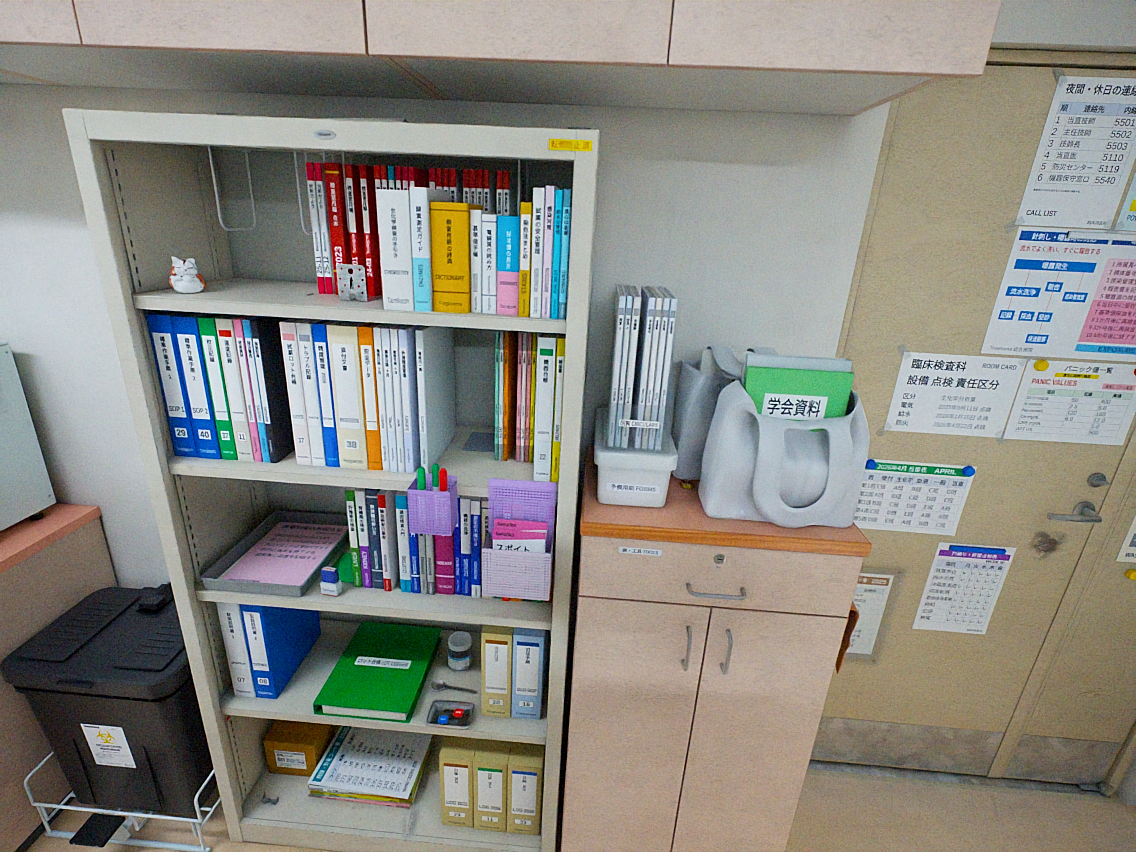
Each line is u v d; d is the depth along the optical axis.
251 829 1.541
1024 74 1.192
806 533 1.111
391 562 1.317
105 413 1.563
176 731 1.439
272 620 1.403
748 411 1.064
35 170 1.352
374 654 1.563
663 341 1.078
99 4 0.835
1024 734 1.784
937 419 1.457
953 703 1.763
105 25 0.844
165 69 1.074
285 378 1.222
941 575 1.612
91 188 0.981
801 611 1.155
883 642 1.703
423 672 1.510
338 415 1.164
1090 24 1.115
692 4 0.785
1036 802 1.783
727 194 1.265
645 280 1.341
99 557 1.687
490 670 1.379
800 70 0.809
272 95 1.260
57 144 1.328
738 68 0.814
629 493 1.170
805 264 1.304
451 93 1.165
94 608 1.556
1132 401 1.408
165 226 1.166
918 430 1.471
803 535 1.103
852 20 0.779
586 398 1.452
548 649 1.661
